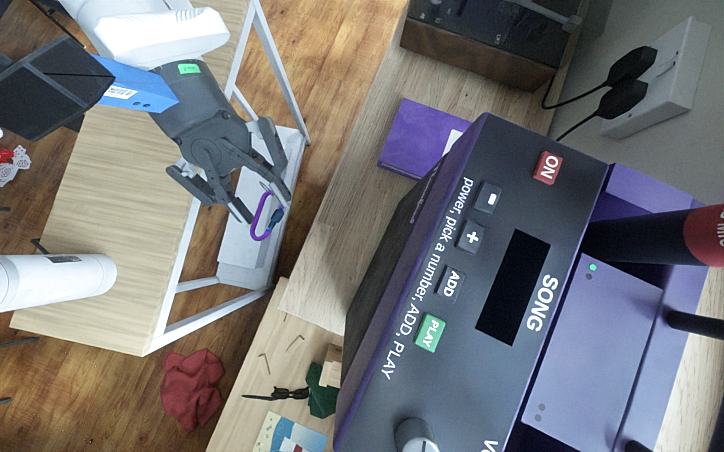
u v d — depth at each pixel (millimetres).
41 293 365
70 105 107
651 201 172
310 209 1342
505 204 172
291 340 819
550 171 171
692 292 164
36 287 356
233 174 1370
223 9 550
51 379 1241
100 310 469
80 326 466
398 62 549
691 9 345
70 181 502
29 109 104
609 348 160
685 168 279
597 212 199
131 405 1223
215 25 176
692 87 299
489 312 162
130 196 497
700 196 257
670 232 137
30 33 1490
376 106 536
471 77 543
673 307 163
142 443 1201
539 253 167
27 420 1218
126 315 468
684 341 160
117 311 469
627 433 153
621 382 157
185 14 162
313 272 492
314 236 501
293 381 803
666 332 161
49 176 1376
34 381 1240
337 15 1492
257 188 1101
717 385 272
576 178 174
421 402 156
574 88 532
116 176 503
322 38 1473
